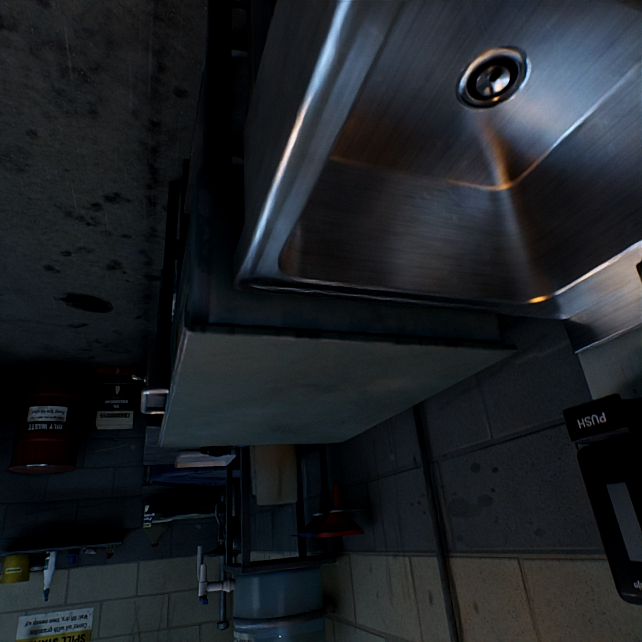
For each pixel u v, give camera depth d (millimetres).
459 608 1001
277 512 2370
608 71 581
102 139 1438
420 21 502
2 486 3014
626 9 510
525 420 866
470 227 725
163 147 1488
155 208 1752
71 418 2957
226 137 746
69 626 2833
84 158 1500
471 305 695
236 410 926
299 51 384
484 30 518
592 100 621
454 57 545
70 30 1131
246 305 619
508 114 630
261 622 1455
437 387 901
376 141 653
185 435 1096
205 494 2633
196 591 3139
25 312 2398
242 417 984
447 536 1059
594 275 640
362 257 629
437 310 732
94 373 3297
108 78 1254
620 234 596
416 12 493
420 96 591
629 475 570
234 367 695
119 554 3078
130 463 3328
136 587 3035
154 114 1372
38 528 2987
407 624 1185
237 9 906
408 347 683
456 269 682
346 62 315
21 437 2811
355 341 646
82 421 3334
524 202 744
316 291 611
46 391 2921
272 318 625
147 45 1182
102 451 3299
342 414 1040
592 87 601
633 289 666
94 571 2993
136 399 3524
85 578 2962
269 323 620
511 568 871
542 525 813
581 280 651
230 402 869
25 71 1215
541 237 713
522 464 865
